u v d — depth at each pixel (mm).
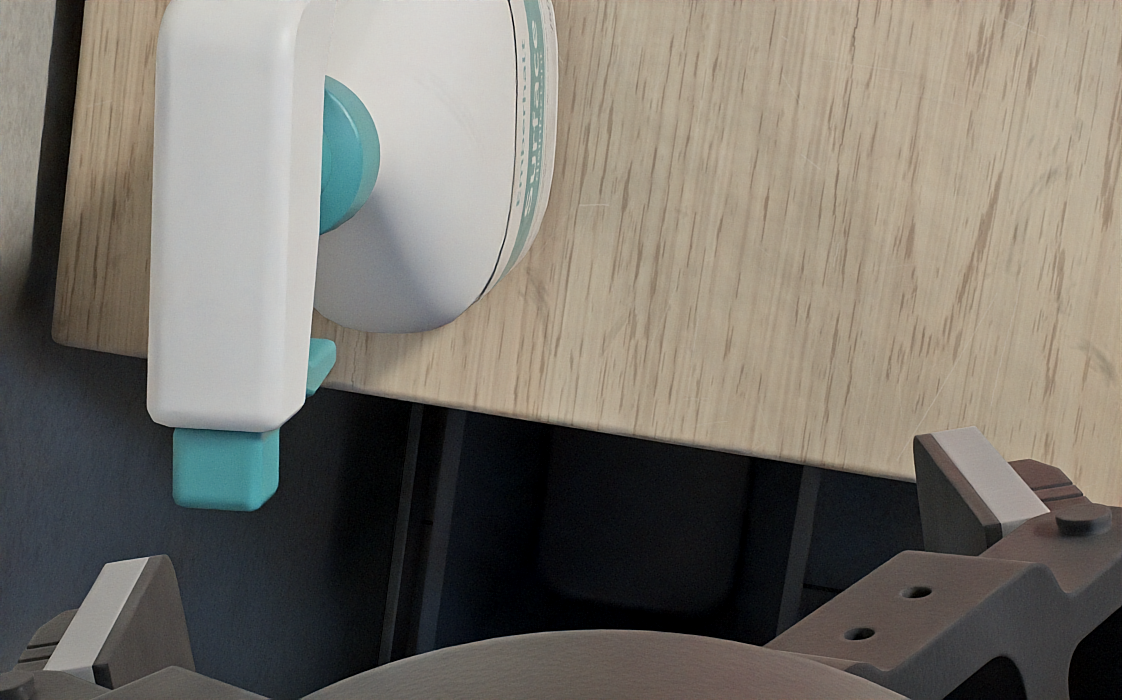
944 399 609
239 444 357
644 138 609
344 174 389
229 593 1002
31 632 710
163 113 351
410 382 629
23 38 616
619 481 1544
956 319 605
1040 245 599
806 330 611
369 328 504
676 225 612
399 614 1519
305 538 1170
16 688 190
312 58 364
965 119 596
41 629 226
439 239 471
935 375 608
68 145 670
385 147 427
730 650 112
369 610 1441
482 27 479
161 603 227
